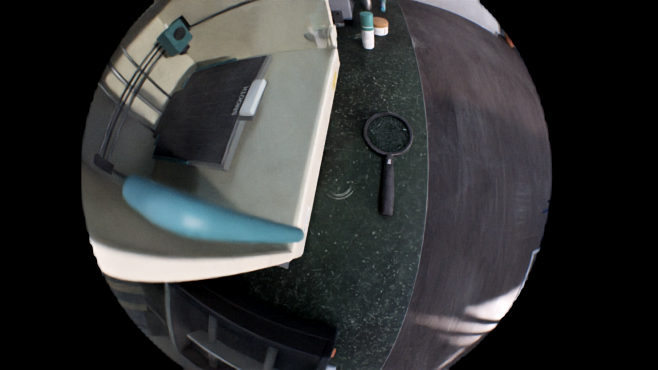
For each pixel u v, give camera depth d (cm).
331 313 26.8
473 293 73.1
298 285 29.5
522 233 71.4
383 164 33.1
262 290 30.1
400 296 25.5
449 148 106.3
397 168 32.4
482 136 102.5
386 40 43.1
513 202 82.2
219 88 29.3
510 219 79.8
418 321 77.9
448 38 137.3
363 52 42.7
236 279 31.6
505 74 110.8
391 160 31.5
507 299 54.5
